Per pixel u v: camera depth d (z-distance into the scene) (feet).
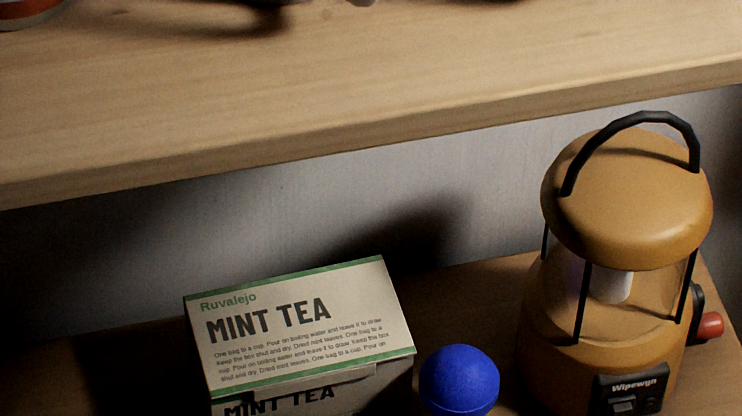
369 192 4.195
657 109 4.223
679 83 2.789
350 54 2.756
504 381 4.197
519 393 4.178
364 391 4.034
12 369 4.182
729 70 2.795
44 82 2.707
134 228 4.092
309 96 2.704
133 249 4.144
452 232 4.377
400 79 2.729
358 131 2.695
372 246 4.343
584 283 3.794
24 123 2.658
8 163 2.613
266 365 3.922
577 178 3.761
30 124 2.657
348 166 4.111
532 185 4.318
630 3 2.836
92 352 4.215
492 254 4.478
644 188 3.733
